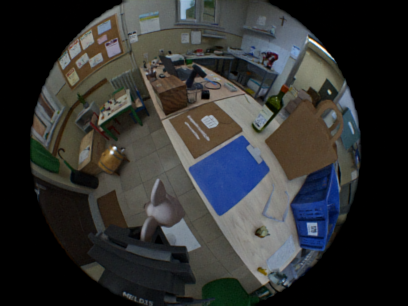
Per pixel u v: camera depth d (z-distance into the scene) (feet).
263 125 1.313
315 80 4.027
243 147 1.380
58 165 1.064
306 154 0.739
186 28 2.536
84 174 2.446
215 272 1.751
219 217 0.978
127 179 3.480
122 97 3.631
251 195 1.082
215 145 1.374
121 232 0.177
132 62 3.163
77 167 2.462
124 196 3.149
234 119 1.639
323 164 0.475
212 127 1.512
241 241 0.806
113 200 2.982
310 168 0.696
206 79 2.325
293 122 0.815
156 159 3.915
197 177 1.189
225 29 2.912
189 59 2.695
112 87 3.609
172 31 2.498
